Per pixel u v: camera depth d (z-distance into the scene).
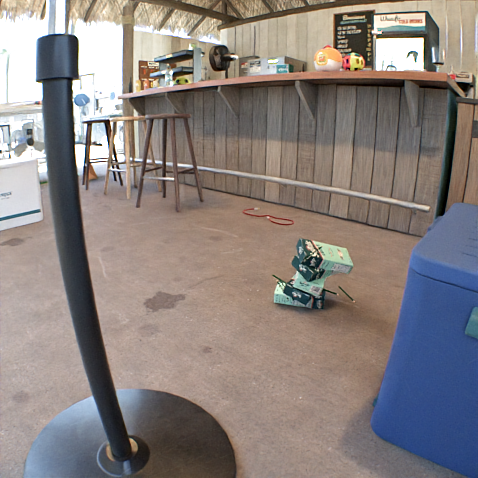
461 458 0.471
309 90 2.033
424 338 0.494
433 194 1.731
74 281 0.386
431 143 1.669
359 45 4.045
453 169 1.680
